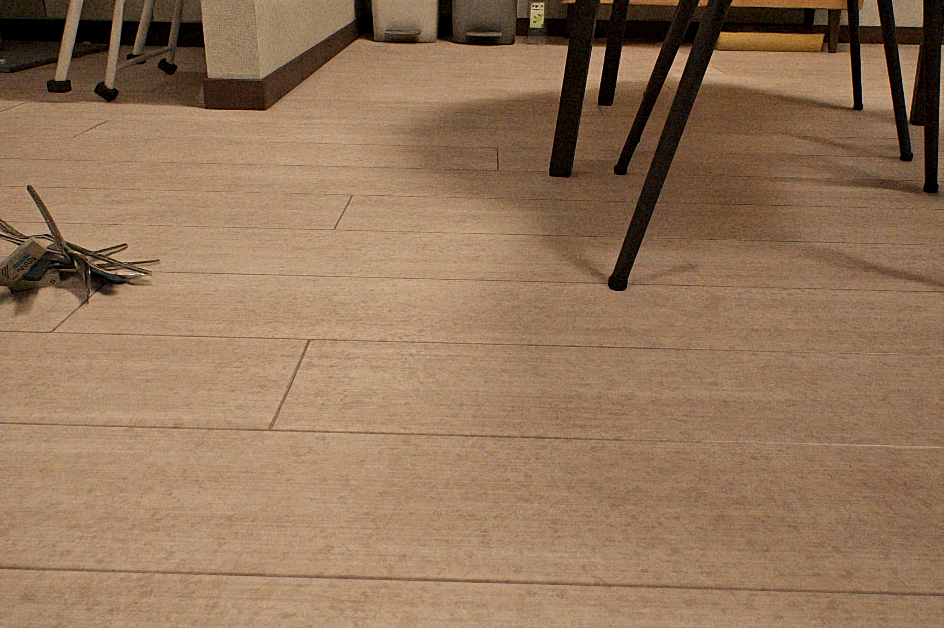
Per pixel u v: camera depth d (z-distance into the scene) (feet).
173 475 1.822
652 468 1.882
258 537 1.642
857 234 3.414
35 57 7.147
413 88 6.384
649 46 9.134
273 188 3.851
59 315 2.555
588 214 3.587
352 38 8.868
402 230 3.347
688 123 5.388
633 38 9.822
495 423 2.042
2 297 2.669
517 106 5.802
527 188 3.936
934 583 1.562
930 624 1.468
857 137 5.104
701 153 4.644
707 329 2.557
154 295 2.708
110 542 1.620
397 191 3.847
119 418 2.028
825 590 1.542
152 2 6.581
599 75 7.165
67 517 1.686
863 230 3.463
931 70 3.663
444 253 3.116
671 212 3.637
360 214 3.524
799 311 2.694
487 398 2.151
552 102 5.967
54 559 1.574
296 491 1.779
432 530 1.672
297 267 2.958
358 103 5.786
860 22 9.751
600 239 3.295
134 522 1.676
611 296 2.776
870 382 2.270
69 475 1.815
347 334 2.475
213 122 5.128
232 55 5.386
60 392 2.135
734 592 1.530
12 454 1.882
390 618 1.456
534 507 1.745
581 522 1.704
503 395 2.166
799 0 8.571
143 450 1.907
